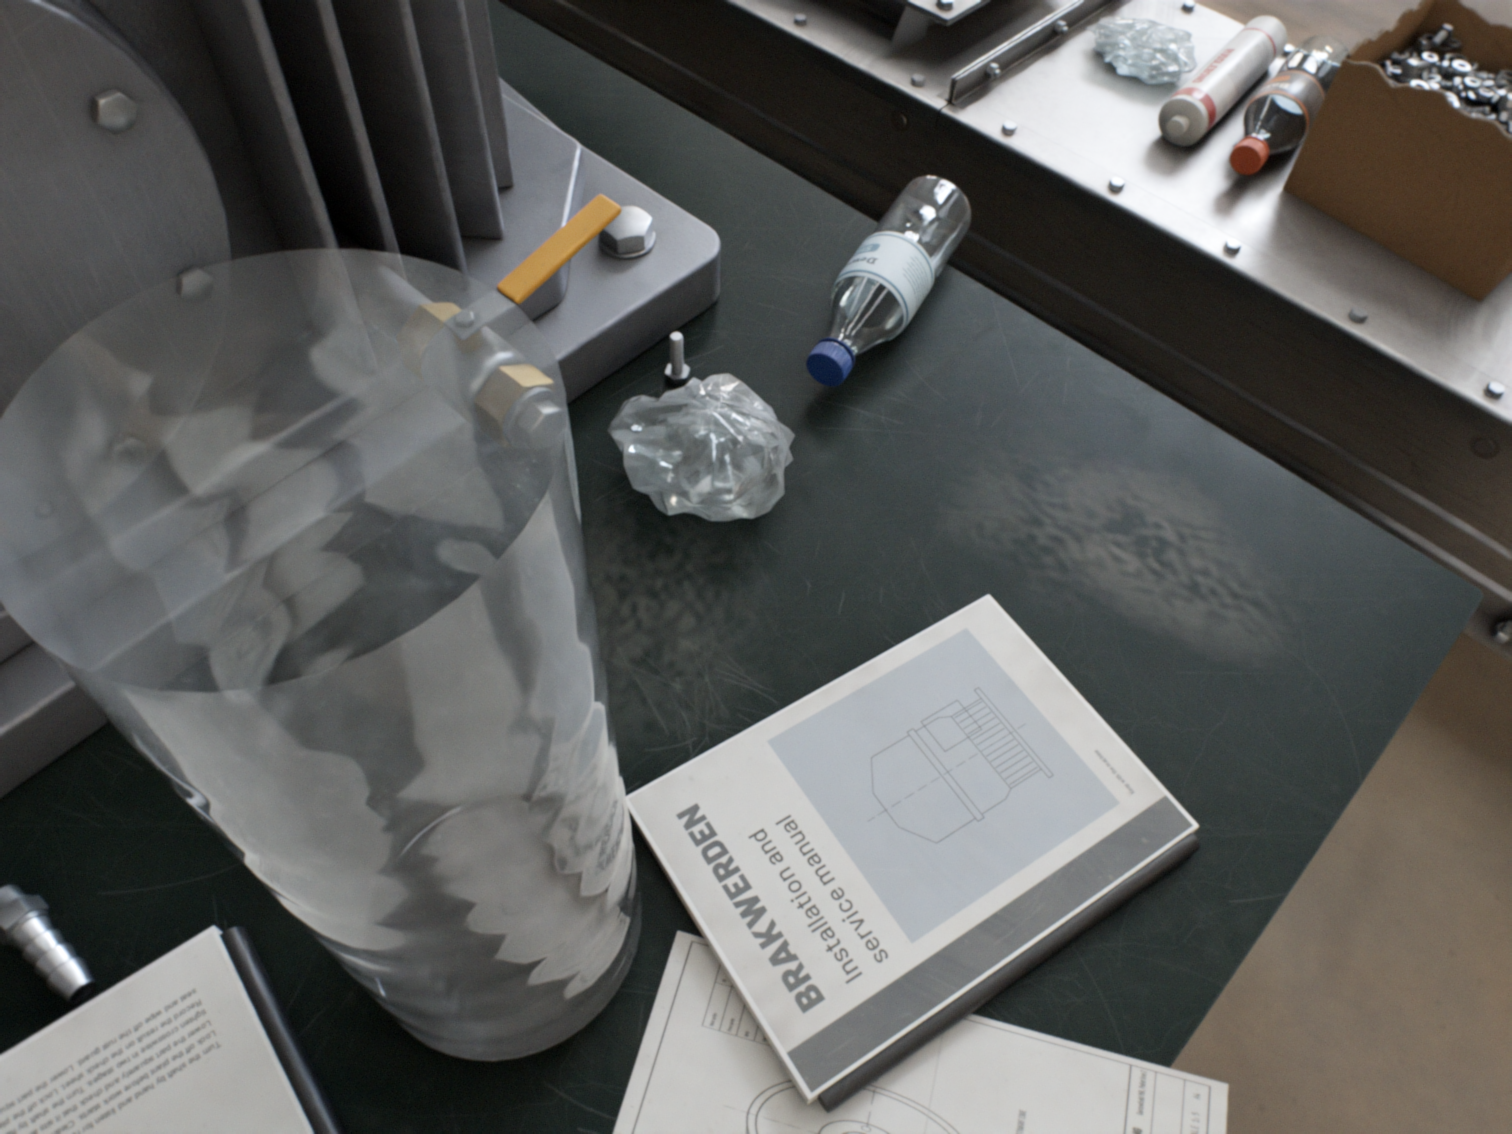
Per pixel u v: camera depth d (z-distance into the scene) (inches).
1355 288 39.06
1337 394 41.60
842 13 48.61
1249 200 41.77
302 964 23.29
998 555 29.92
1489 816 43.69
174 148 20.68
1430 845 42.94
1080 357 34.35
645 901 24.30
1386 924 41.10
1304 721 27.26
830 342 31.90
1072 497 31.14
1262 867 25.08
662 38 56.47
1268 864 25.12
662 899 24.34
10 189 18.89
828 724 26.39
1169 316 44.94
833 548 29.90
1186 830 24.95
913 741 26.16
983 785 25.53
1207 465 31.96
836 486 31.13
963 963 23.15
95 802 25.20
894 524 30.42
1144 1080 22.38
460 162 29.59
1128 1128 21.86
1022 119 44.33
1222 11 78.96
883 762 25.83
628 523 30.20
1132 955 23.88
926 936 23.47
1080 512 30.84
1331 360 40.94
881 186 51.72
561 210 32.50
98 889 24.05
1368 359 37.86
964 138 44.53
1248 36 45.09
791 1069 21.88
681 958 23.58
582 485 30.91
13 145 18.50
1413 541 42.55
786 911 23.74
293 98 25.27
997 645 27.76
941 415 32.78
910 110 45.62
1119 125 44.32
